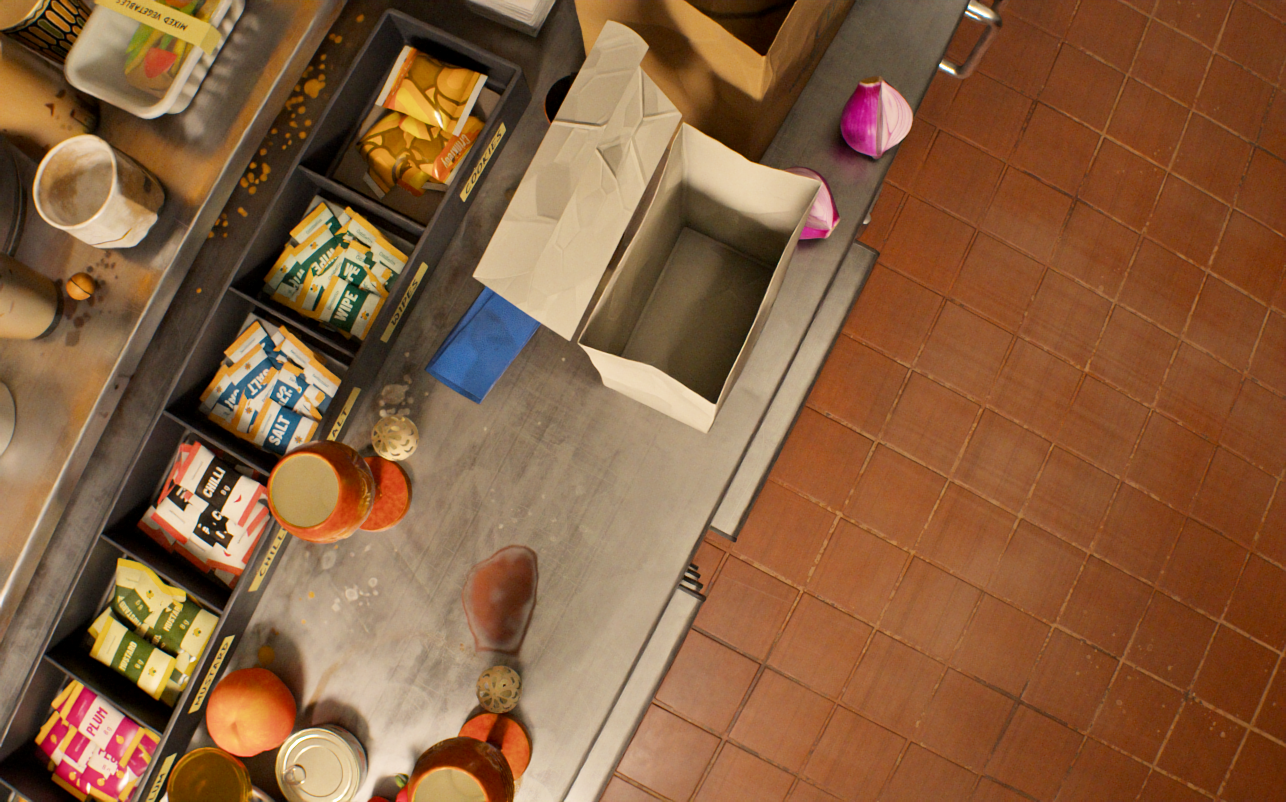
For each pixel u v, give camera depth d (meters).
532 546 0.935
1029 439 1.819
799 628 1.794
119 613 0.910
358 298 0.929
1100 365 1.831
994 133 1.893
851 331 1.856
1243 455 1.799
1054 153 1.884
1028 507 1.804
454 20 1.003
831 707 1.775
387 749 0.917
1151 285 1.846
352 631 0.931
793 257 0.960
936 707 1.767
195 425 0.908
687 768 1.770
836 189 0.966
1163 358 1.828
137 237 0.799
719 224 0.896
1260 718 1.737
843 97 0.978
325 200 0.958
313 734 0.891
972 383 1.836
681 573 0.929
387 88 0.944
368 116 0.982
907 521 1.810
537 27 0.987
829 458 1.829
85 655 0.919
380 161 0.955
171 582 0.875
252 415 0.924
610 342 0.859
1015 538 1.798
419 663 0.926
